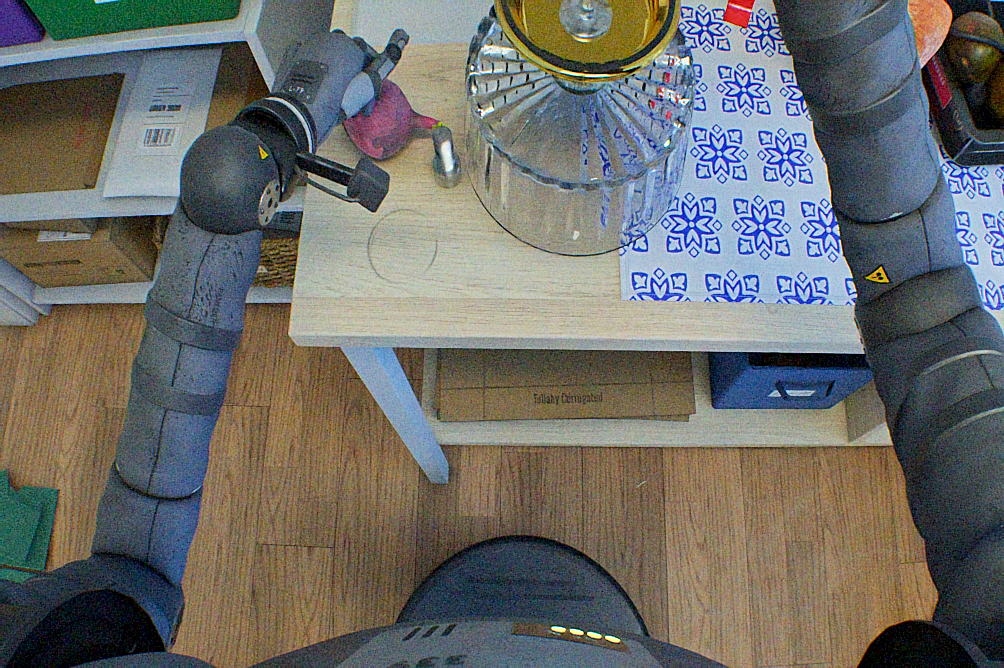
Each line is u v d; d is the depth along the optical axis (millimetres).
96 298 1555
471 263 678
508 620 329
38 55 823
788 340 657
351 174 477
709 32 766
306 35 1015
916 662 208
